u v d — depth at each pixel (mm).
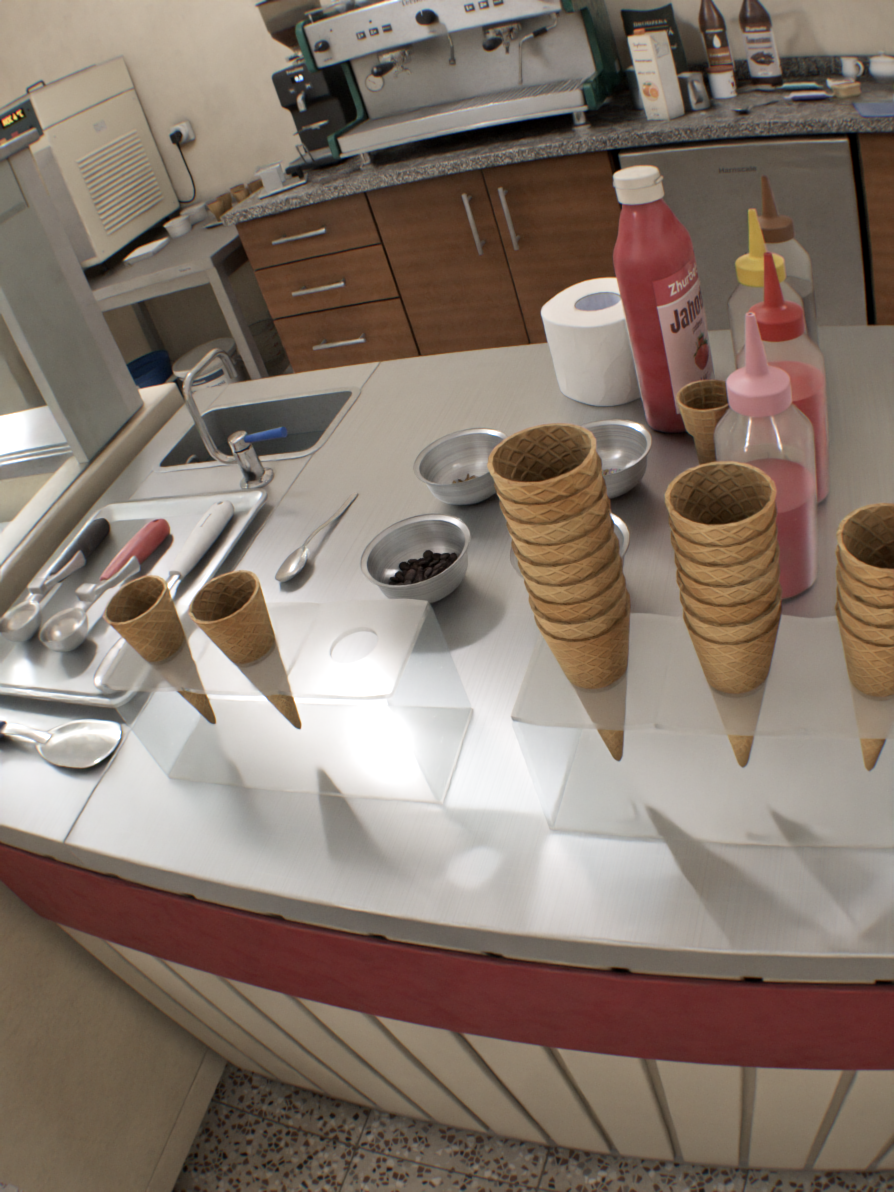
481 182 2027
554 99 1853
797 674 559
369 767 600
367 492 869
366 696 653
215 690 704
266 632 547
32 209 953
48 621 800
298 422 1116
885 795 470
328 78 2220
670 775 529
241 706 681
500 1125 1012
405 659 673
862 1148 788
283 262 2335
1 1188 1182
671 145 1832
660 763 538
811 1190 954
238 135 2683
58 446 1172
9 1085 851
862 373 809
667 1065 667
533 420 890
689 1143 879
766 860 465
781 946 422
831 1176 960
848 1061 565
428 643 680
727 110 1819
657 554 687
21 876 811
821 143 1694
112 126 2487
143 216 2690
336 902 521
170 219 2868
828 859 452
